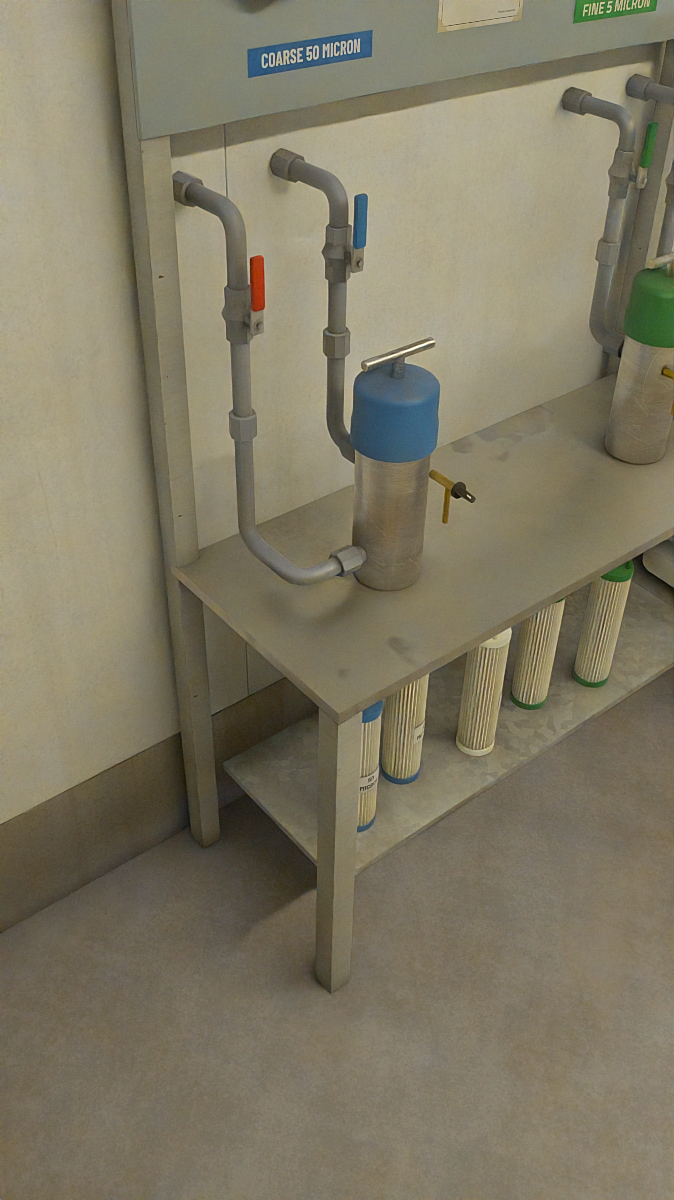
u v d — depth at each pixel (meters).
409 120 1.468
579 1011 1.695
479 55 1.402
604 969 1.754
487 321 1.783
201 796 1.844
